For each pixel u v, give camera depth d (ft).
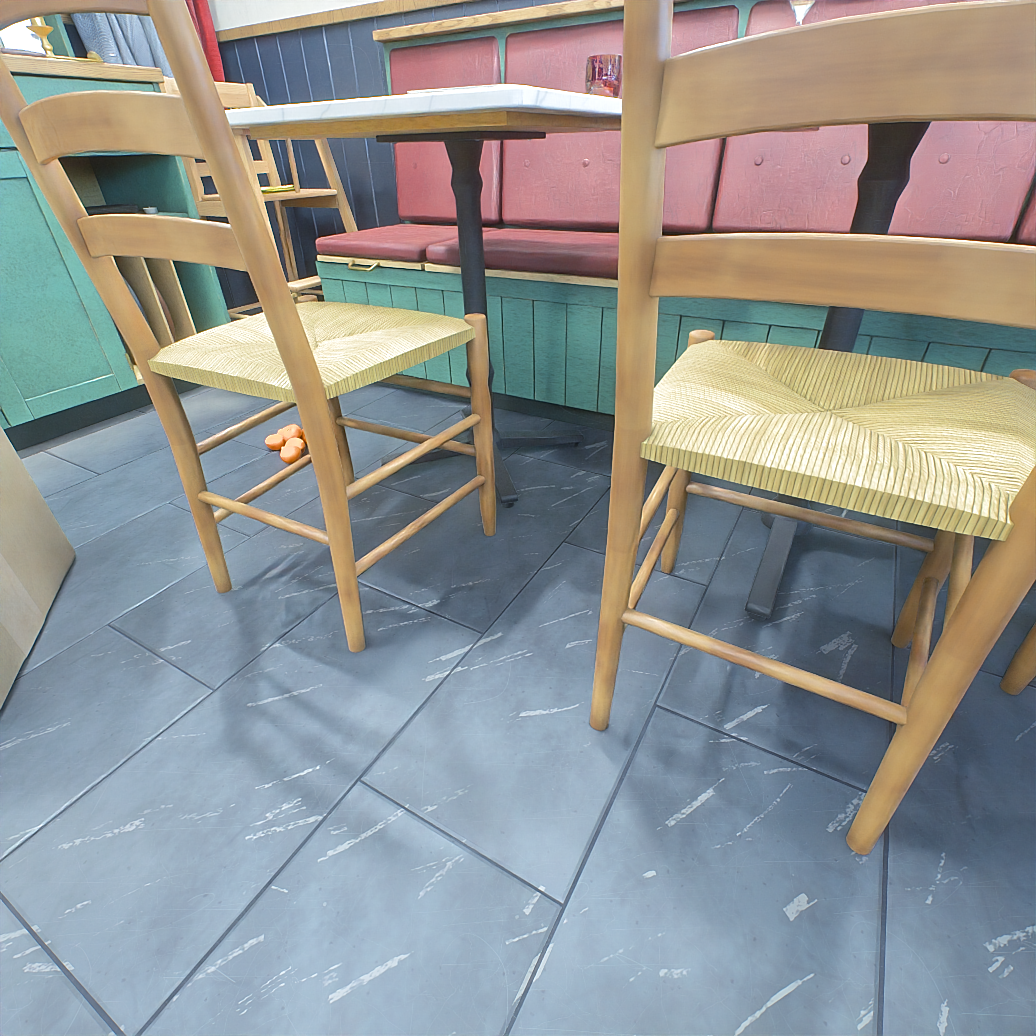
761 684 2.762
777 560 3.324
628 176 1.363
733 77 1.147
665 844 2.141
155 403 2.823
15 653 2.893
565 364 4.994
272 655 2.995
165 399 2.815
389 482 4.537
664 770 2.396
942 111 0.999
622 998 1.756
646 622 2.191
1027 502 1.360
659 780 2.358
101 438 5.380
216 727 2.624
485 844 2.156
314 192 6.416
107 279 2.467
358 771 2.423
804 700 2.678
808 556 3.607
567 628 3.115
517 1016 1.727
